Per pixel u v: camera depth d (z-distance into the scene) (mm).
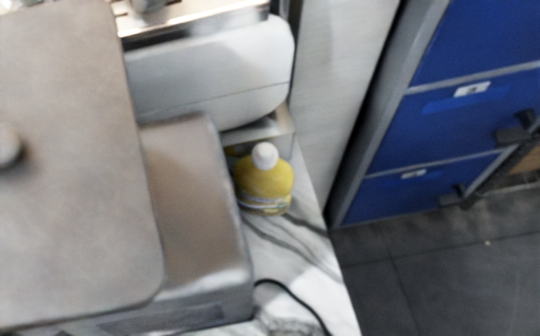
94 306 492
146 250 501
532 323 1674
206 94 861
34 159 551
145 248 501
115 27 587
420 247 1799
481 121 1224
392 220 1842
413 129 1212
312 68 995
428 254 1788
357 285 1794
